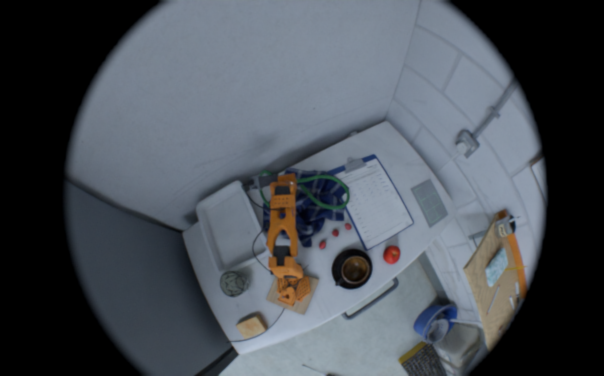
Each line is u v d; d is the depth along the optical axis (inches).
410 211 23.68
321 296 20.53
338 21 12.18
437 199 23.81
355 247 22.58
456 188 25.97
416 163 26.52
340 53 16.69
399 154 27.31
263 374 37.98
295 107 22.05
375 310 45.83
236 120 18.82
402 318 43.30
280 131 24.70
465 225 26.29
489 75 9.04
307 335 44.38
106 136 8.31
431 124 25.09
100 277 7.02
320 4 9.65
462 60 11.58
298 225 23.27
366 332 43.10
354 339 42.53
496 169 15.23
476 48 8.04
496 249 14.74
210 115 16.07
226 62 11.92
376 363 37.36
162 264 19.13
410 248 21.73
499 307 10.71
